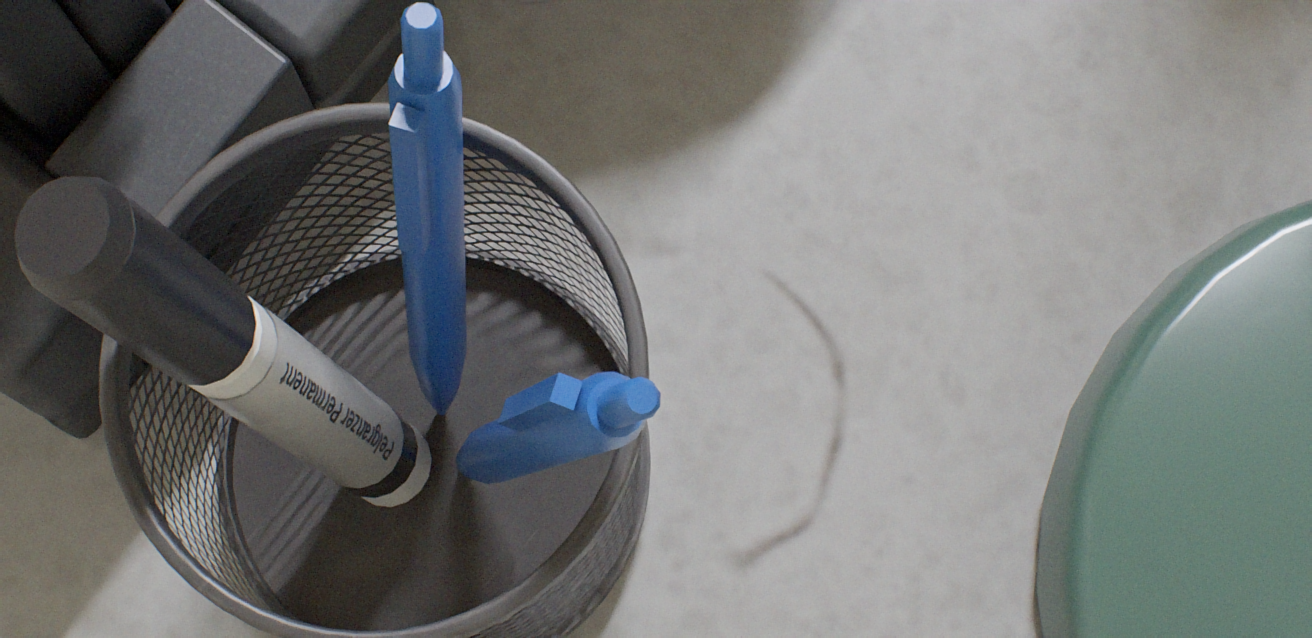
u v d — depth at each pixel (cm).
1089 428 39.1
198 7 36.9
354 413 35.8
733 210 41.9
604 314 41.5
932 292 41.6
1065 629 38.5
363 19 38.3
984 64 42.6
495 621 30.7
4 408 41.1
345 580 40.1
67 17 35.0
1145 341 39.2
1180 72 42.6
